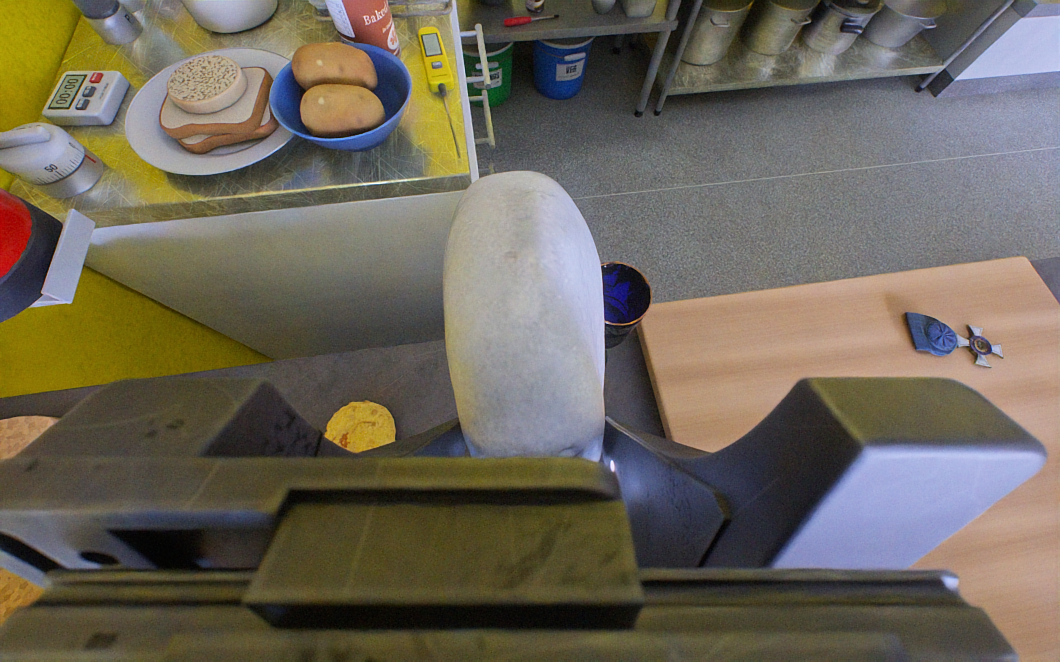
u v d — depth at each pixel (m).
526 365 0.106
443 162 0.487
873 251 1.541
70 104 0.480
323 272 0.629
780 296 0.398
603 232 1.535
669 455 0.087
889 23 1.717
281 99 0.452
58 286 0.349
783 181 1.659
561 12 1.398
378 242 0.580
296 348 0.892
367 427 0.336
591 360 0.119
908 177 1.689
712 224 1.565
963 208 1.635
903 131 1.790
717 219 1.575
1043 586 0.309
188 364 0.689
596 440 0.125
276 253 0.567
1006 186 1.687
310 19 0.579
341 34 0.505
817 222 1.585
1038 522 0.326
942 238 1.575
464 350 0.108
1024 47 1.689
